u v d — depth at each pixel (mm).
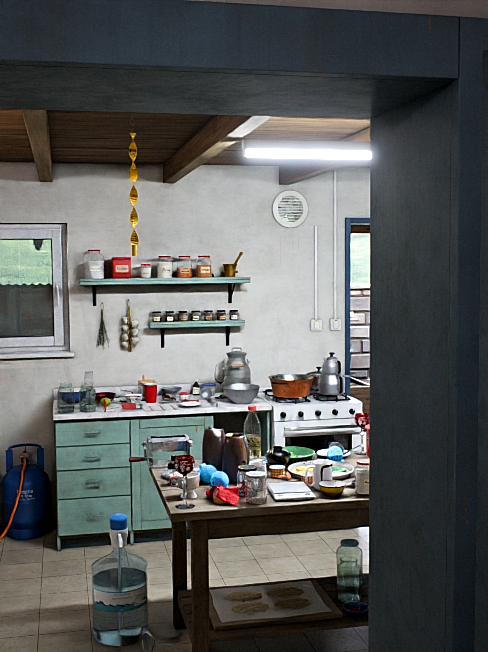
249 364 5946
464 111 952
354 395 8779
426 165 1038
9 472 5416
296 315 5993
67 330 5731
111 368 5740
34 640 3956
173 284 5788
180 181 5746
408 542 1122
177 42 878
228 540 5352
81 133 4313
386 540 1199
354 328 9494
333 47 914
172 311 5713
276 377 5615
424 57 937
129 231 5697
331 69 915
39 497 5394
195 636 3434
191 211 5777
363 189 6030
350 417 5458
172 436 4102
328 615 3698
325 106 1116
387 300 1174
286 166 5686
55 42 852
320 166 4948
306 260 5978
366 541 5310
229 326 5793
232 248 5857
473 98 953
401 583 1149
